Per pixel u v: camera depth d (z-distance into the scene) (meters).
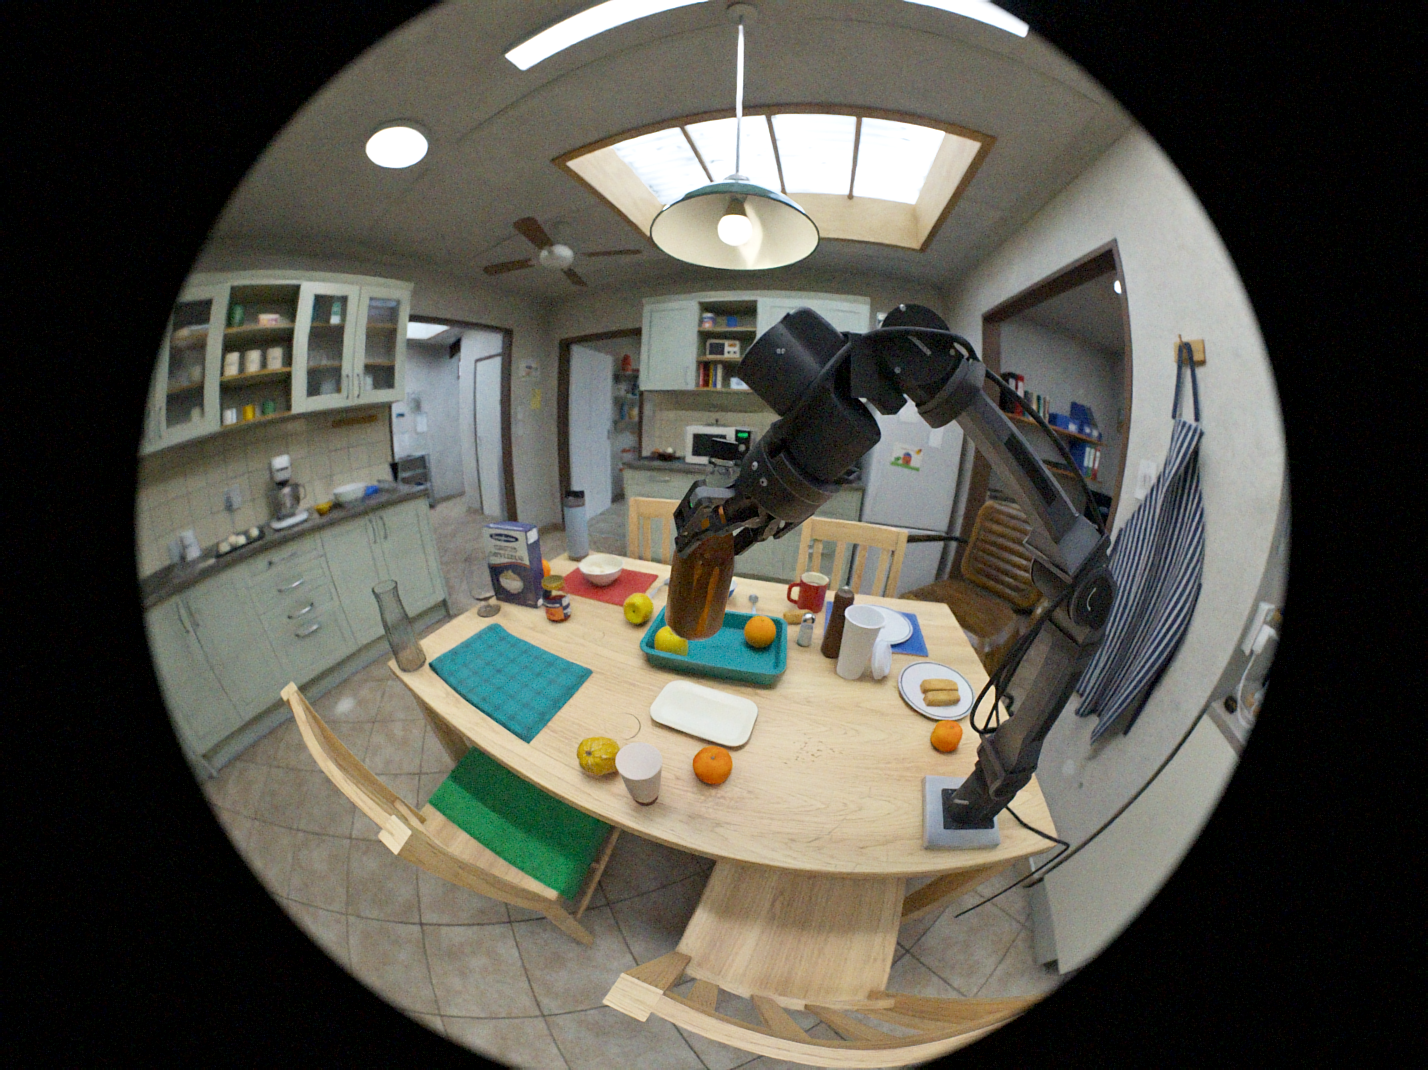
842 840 0.318
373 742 0.793
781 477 0.244
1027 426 2.045
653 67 0.442
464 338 3.376
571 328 2.952
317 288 0.664
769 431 0.255
